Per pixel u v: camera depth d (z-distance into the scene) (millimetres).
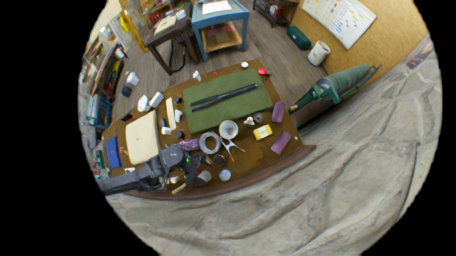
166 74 1522
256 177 381
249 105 577
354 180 119
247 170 478
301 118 1612
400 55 435
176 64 1636
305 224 83
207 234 79
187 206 207
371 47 930
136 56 1541
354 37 1149
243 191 314
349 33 1201
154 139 392
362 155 171
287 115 627
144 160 320
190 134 495
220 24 1854
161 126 440
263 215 149
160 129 458
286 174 343
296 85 1834
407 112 93
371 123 271
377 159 111
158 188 291
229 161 482
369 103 492
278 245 50
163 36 840
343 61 1623
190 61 1704
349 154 224
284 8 2354
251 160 502
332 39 1633
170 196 250
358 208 50
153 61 1577
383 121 202
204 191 331
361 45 1104
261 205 195
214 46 1636
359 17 833
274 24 2390
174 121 496
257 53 1989
